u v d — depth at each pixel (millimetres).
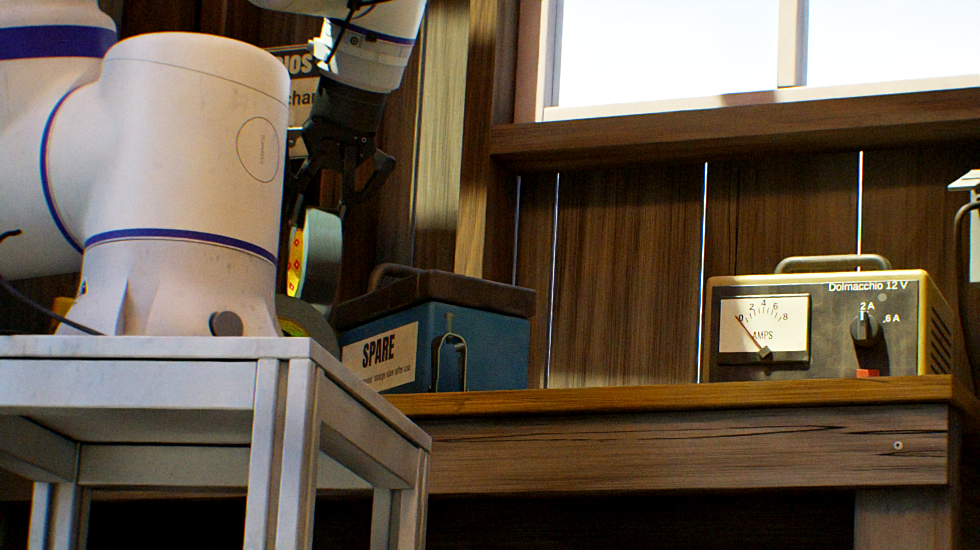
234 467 2066
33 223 1973
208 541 2779
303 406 1703
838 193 2746
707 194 2807
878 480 2051
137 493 2324
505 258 2859
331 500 2749
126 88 1915
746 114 2713
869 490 2071
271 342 1718
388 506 2034
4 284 1901
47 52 1989
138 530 2671
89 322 1856
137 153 1894
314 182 3011
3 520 2397
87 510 2113
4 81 1982
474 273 2797
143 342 1734
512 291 2351
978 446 2241
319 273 2517
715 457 2110
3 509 2400
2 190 1976
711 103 2802
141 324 1858
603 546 2636
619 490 2139
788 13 2792
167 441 2075
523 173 2891
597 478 2148
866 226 2724
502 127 2826
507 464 2184
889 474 2048
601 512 2646
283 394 1715
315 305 2532
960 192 2692
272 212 1939
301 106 2932
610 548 2632
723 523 2590
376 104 2533
